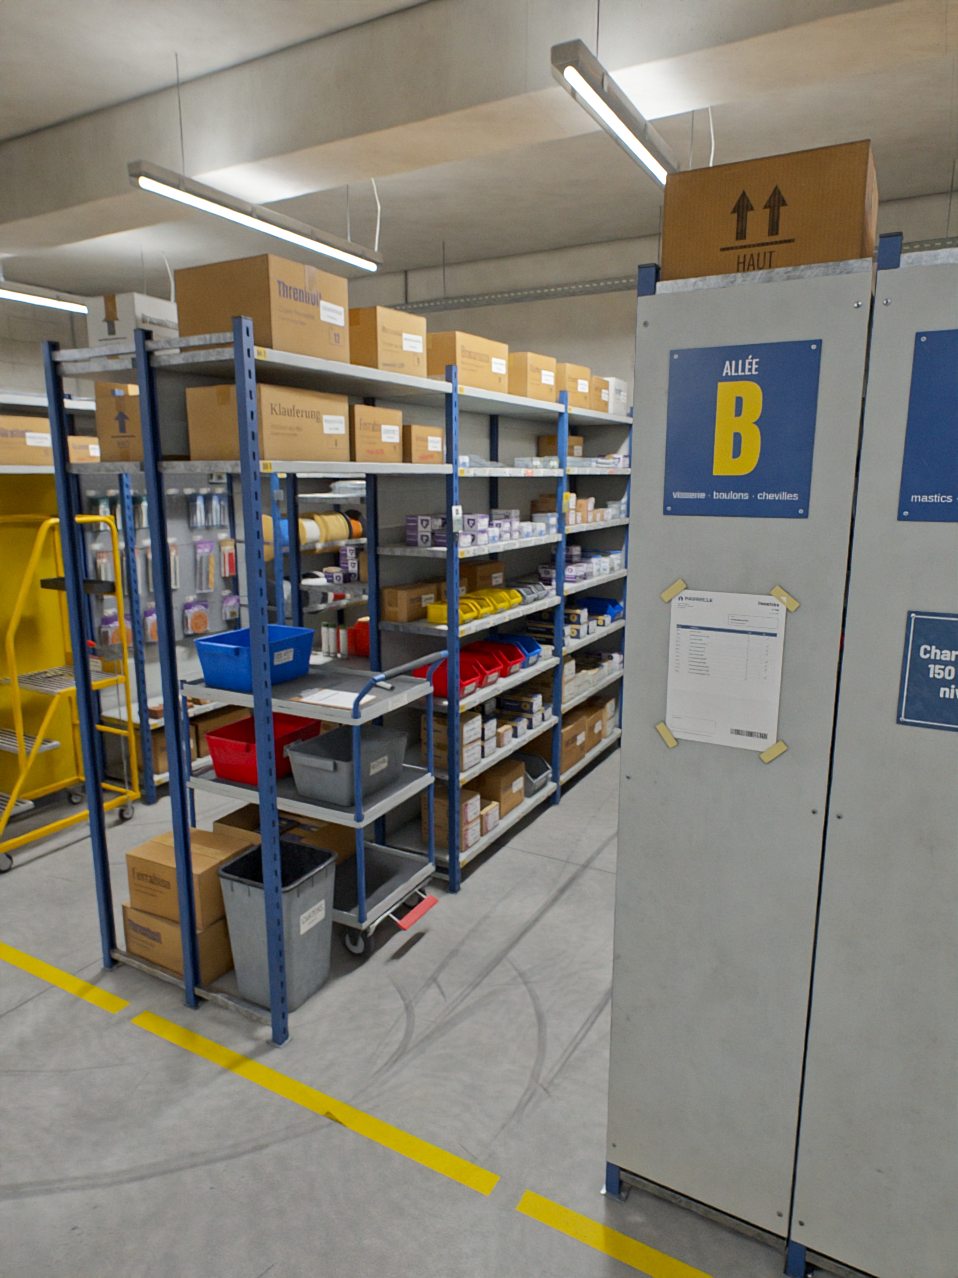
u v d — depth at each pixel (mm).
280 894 2289
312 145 3190
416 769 3045
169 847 2735
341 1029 2426
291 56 3168
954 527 1310
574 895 3201
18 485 3780
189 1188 1885
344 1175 1921
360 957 2776
